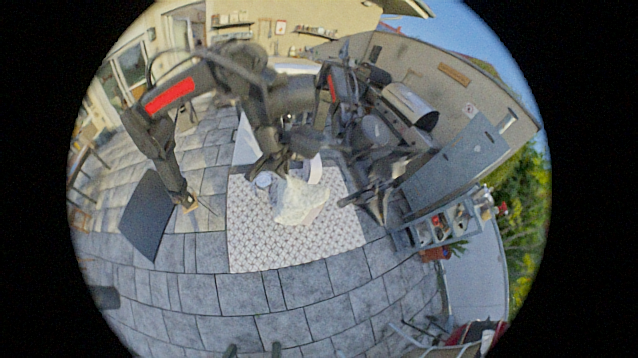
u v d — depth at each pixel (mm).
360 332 775
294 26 1307
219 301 732
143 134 111
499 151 349
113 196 676
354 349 665
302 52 1829
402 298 987
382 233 1365
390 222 1462
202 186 1209
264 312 784
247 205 492
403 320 847
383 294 1006
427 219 877
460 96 726
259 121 178
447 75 754
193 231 967
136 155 1100
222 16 718
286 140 201
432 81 993
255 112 165
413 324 801
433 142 1029
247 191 520
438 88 960
